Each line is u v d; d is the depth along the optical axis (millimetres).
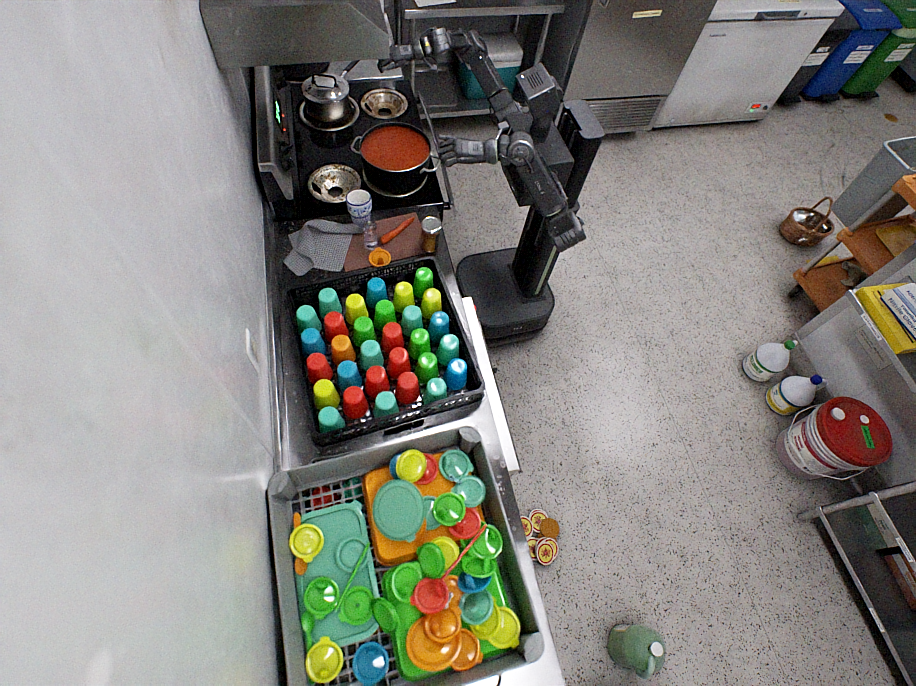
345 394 1404
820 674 2035
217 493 811
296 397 1490
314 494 1240
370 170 1857
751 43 3165
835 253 3212
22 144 429
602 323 2799
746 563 2229
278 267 1713
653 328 2811
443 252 1801
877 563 2108
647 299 2906
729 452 2483
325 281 1579
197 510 712
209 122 1128
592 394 2580
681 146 3607
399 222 1848
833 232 3305
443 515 1142
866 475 2392
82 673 404
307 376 1518
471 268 2604
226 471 878
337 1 1237
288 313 1512
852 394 2409
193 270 860
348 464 1200
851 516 2200
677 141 3631
